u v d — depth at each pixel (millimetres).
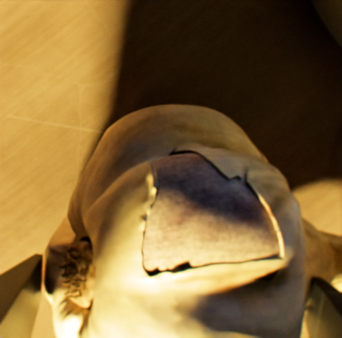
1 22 161
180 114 143
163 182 128
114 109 170
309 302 151
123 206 130
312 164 181
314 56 173
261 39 170
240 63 171
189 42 168
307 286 148
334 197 184
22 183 172
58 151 171
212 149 135
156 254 125
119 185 133
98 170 140
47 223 176
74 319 146
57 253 152
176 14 165
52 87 166
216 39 168
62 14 162
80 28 163
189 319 123
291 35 170
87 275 140
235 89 172
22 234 176
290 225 131
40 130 169
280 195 131
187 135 140
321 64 173
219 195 126
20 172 171
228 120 147
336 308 137
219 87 172
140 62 167
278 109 175
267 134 177
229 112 174
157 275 124
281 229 129
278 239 129
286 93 174
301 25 170
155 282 125
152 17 165
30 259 152
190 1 165
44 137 170
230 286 126
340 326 135
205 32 167
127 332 127
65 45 164
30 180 172
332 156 181
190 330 123
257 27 169
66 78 166
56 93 167
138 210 127
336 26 161
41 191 173
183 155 132
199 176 127
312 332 149
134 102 170
